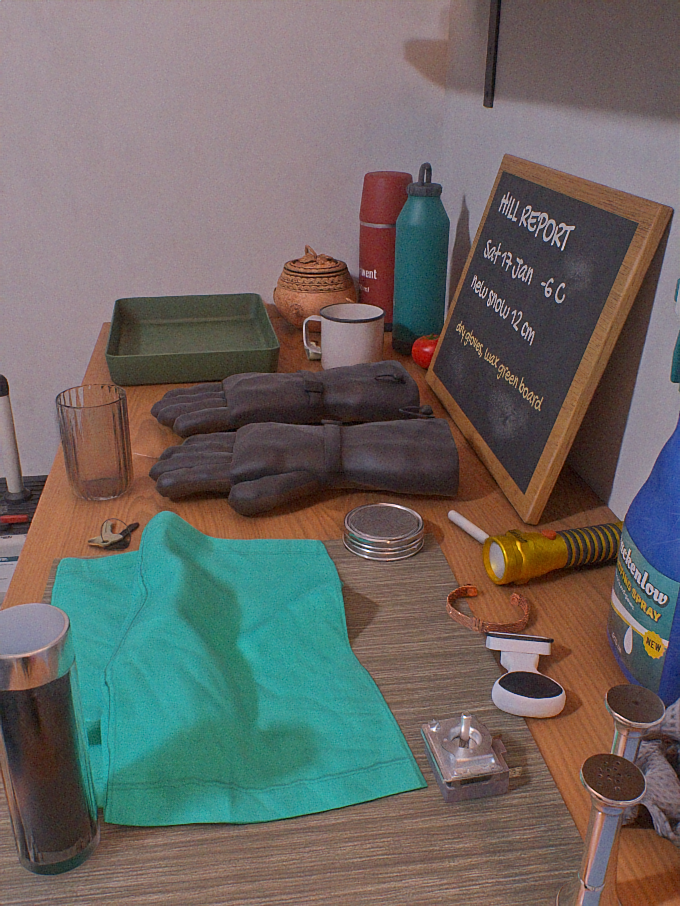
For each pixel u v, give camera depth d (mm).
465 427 992
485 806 507
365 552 751
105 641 641
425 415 905
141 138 1316
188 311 1406
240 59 1290
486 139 1162
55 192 1331
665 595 554
